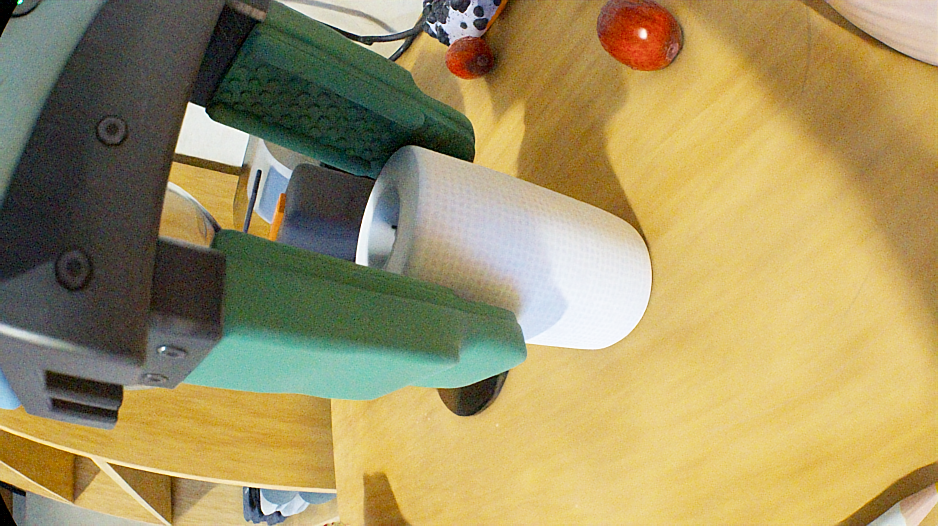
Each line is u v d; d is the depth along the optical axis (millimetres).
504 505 171
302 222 257
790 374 91
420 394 251
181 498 927
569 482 146
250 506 839
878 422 68
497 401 190
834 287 85
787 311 95
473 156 133
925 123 64
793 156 98
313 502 594
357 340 69
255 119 100
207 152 509
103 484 806
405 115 110
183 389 359
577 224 122
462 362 96
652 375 128
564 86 190
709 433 107
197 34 55
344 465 348
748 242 108
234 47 84
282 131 106
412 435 251
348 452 343
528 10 228
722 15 121
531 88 212
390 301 78
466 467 200
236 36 82
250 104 97
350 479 331
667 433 118
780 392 92
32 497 1150
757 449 93
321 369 73
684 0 135
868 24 60
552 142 191
